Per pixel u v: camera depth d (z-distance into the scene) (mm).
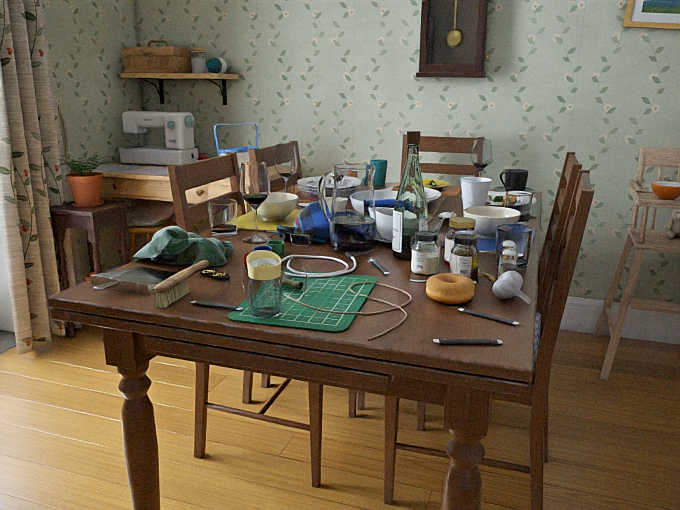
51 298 1124
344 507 1647
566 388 2309
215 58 2957
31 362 2482
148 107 3319
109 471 1790
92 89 2944
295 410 2135
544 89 2638
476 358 889
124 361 1198
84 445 1917
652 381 2371
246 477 1769
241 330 999
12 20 2332
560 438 1981
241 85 3103
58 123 2647
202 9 3064
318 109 3001
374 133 2939
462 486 1026
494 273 1294
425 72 2668
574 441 1965
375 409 2147
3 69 2315
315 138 3046
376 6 2779
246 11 2991
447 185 2276
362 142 2971
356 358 944
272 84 3046
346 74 2908
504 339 956
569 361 2538
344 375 959
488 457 1875
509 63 2657
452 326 1006
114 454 1872
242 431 2003
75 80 2832
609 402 2210
